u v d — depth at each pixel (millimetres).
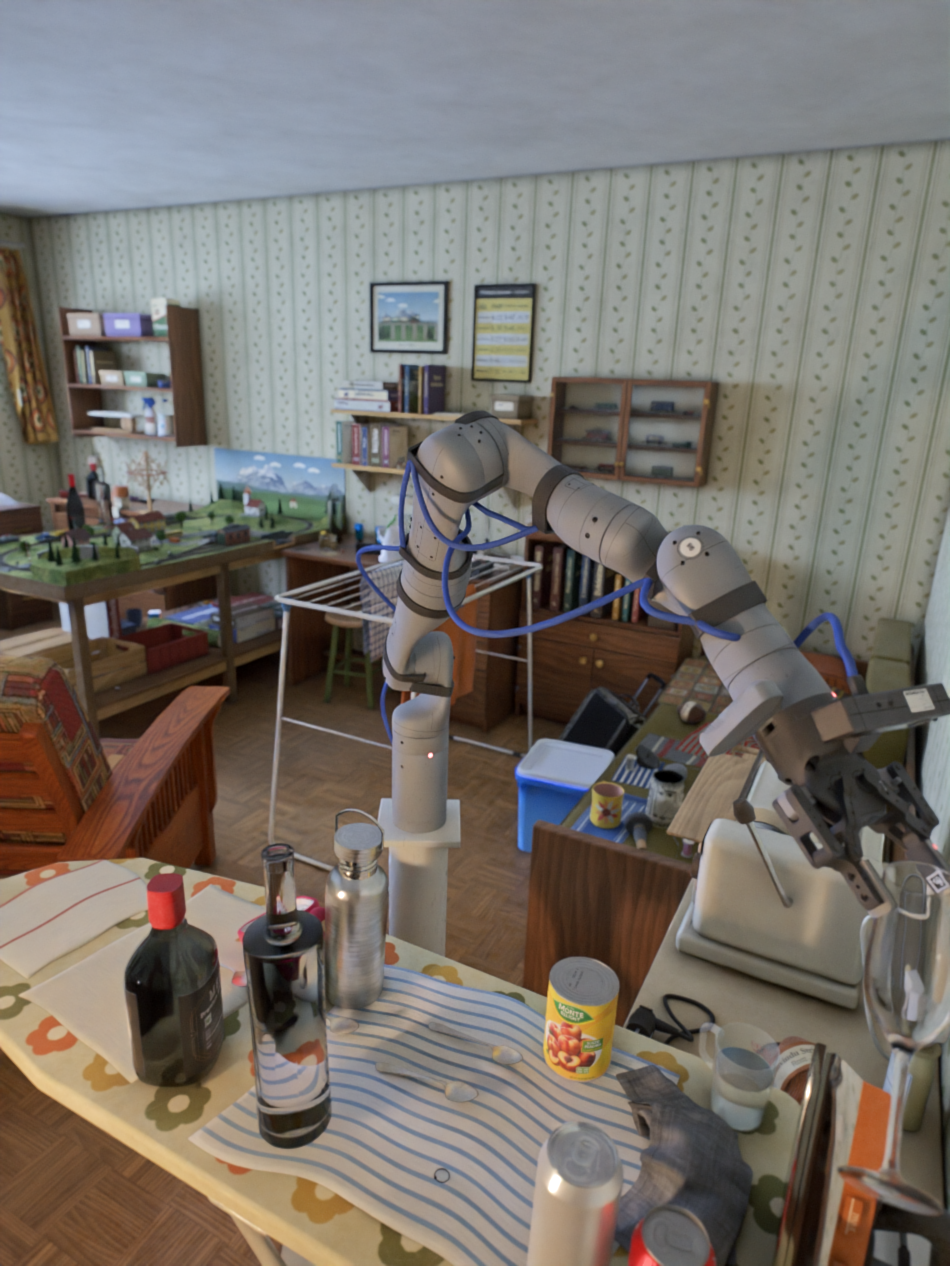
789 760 647
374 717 3965
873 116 2690
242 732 3742
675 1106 834
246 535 3987
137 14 2134
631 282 3529
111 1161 1693
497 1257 690
